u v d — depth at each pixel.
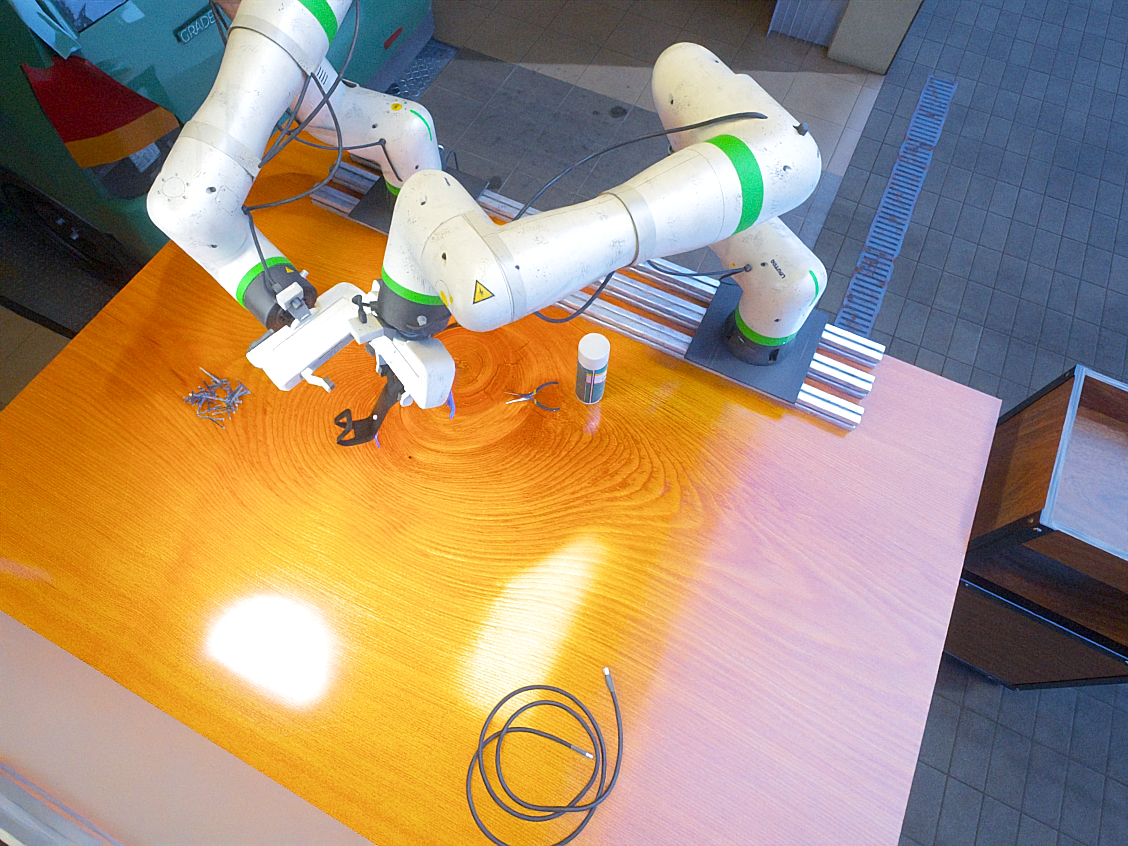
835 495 1.294
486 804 1.061
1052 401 1.319
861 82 3.032
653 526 1.263
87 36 1.540
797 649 1.168
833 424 1.361
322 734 1.103
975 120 2.930
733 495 1.292
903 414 1.372
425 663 1.152
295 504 1.276
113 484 1.290
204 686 1.134
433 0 3.263
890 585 1.219
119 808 0.700
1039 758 1.837
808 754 1.097
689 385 1.398
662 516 1.272
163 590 1.203
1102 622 1.424
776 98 2.982
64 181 1.804
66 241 2.355
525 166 2.788
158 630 1.173
